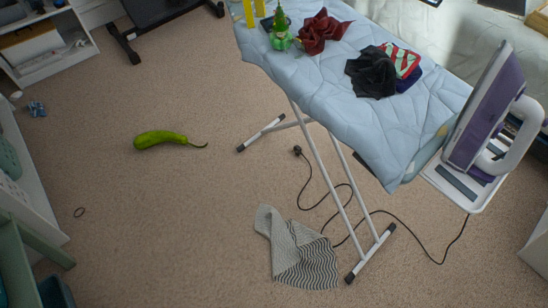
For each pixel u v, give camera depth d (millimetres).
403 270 1504
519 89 623
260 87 2163
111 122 1974
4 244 1119
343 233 1600
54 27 2167
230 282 1461
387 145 804
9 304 1015
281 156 1853
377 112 866
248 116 2018
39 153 1838
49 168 1783
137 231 1588
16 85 2137
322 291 1446
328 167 1816
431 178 782
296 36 1031
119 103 2063
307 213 1657
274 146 1892
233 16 1105
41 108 2003
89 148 1863
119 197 1690
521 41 1588
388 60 894
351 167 1819
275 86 2170
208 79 2199
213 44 2411
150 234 1580
